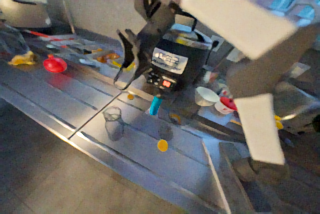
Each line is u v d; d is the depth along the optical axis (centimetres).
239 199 24.7
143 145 32.0
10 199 60.4
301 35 10.7
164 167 28.3
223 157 33.2
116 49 87.7
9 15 63.7
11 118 99.5
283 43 11.8
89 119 35.1
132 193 77.5
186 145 35.3
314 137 73.3
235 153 34.3
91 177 79.5
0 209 56.3
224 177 28.3
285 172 19.6
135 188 80.2
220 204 24.2
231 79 17.3
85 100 41.3
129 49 28.4
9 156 76.7
